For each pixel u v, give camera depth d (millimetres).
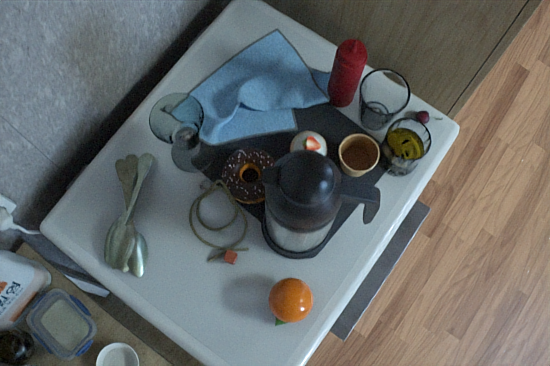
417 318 1776
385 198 1007
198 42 1114
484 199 1899
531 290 1796
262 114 1057
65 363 986
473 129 1982
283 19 1128
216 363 920
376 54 1203
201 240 982
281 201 727
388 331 1765
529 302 1784
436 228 1869
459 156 1950
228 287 960
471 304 1787
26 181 988
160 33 1098
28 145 928
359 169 1015
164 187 1018
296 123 1050
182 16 1133
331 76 986
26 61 795
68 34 845
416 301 1793
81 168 1147
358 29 1167
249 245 983
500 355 1731
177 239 987
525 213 1881
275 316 898
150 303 952
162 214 1002
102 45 947
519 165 1937
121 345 978
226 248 972
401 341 1754
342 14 1158
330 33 1253
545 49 2089
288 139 1042
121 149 1042
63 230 994
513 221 1873
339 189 736
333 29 1230
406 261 1836
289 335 933
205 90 1077
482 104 2013
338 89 993
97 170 1029
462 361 1729
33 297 987
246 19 1128
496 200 1897
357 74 935
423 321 1773
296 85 1068
